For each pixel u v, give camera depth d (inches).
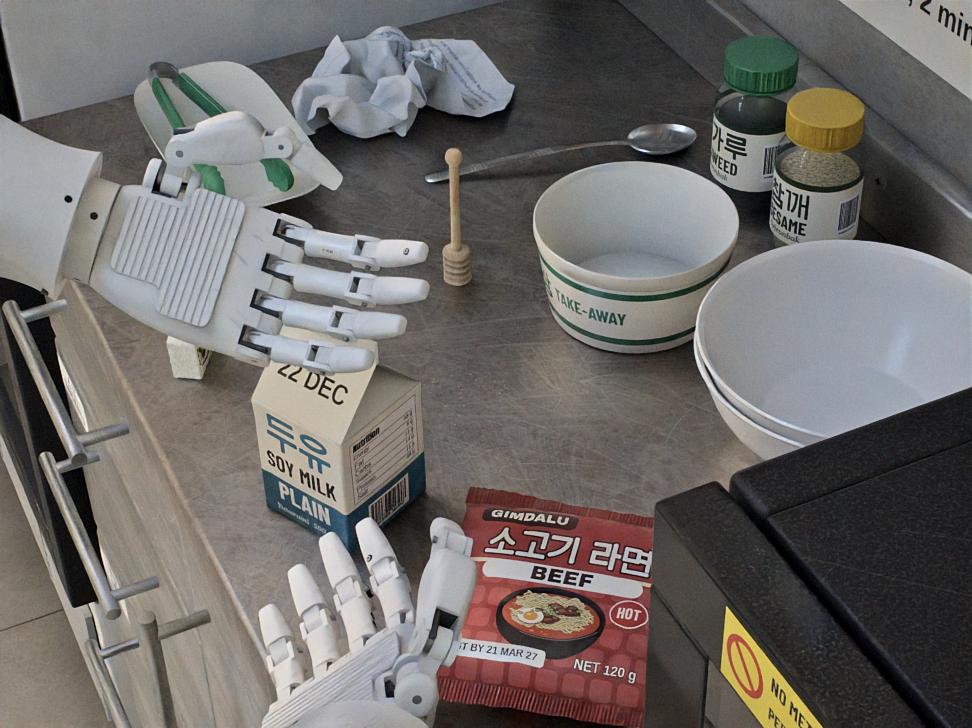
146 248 36.30
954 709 24.90
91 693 86.86
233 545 44.10
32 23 59.66
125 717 65.31
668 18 61.54
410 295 35.94
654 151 56.56
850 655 25.79
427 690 28.58
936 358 46.44
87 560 58.17
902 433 29.27
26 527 95.67
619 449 46.49
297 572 34.22
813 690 25.31
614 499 45.08
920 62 50.68
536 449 46.56
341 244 37.18
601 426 47.19
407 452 43.86
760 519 28.12
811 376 47.17
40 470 70.48
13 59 60.10
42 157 35.27
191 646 54.86
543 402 47.97
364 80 58.98
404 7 65.63
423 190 55.76
